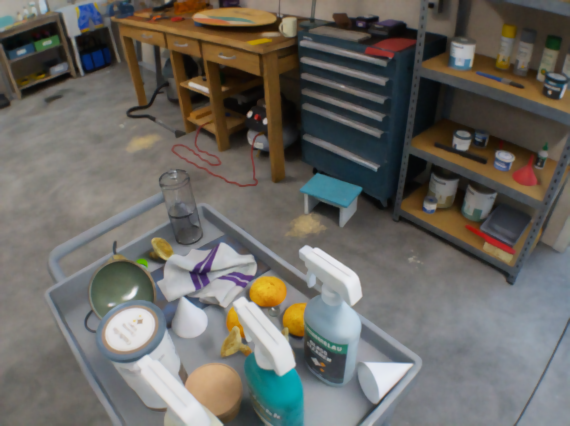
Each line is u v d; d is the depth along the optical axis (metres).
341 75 1.929
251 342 0.719
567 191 1.744
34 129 3.592
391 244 2.053
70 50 5.009
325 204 2.354
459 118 2.040
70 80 4.734
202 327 0.742
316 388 0.639
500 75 1.528
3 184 2.809
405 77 1.729
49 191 2.672
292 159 2.778
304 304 0.743
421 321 1.663
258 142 2.674
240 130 3.183
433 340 1.582
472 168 1.689
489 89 1.436
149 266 0.890
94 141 3.239
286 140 2.665
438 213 2.072
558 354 1.447
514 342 1.525
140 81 3.623
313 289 0.767
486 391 1.373
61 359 1.594
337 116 2.060
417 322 1.661
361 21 2.000
